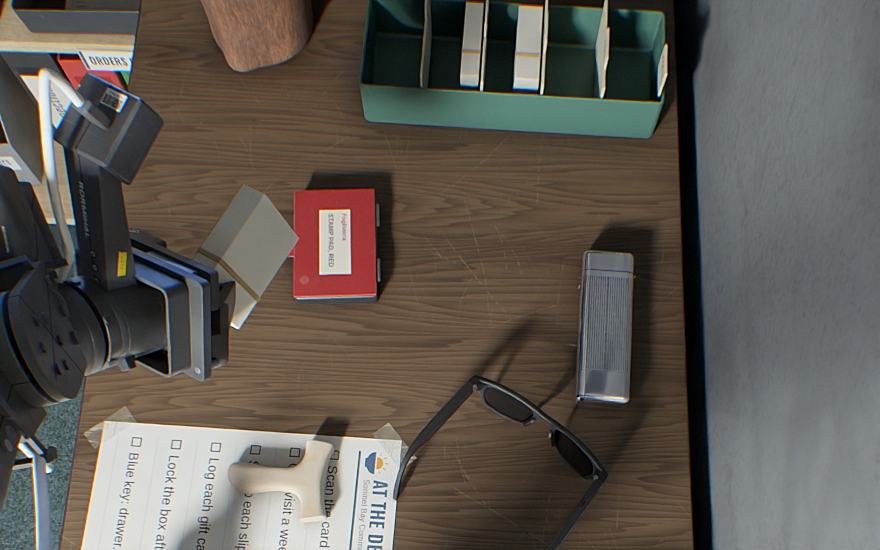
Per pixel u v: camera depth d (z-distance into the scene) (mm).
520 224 804
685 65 909
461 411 755
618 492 738
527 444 748
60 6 1160
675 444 750
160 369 536
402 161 820
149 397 754
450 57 846
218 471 737
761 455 635
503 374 765
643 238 802
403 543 724
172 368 527
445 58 846
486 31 781
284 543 722
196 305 514
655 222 807
